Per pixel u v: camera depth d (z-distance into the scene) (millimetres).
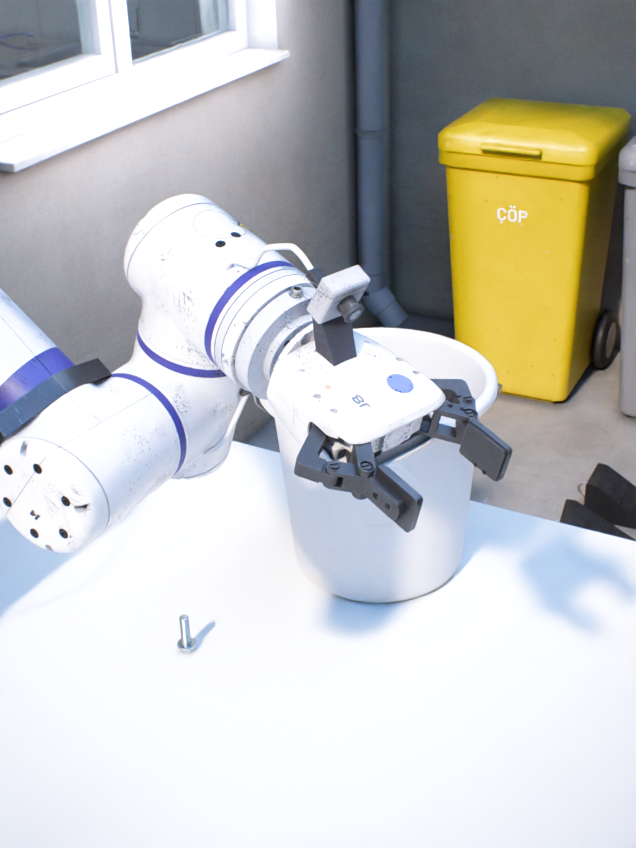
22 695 1373
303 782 1240
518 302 3603
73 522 866
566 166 3292
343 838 1172
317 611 1499
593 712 1319
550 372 3679
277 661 1415
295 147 3523
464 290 3669
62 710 1349
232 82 3130
